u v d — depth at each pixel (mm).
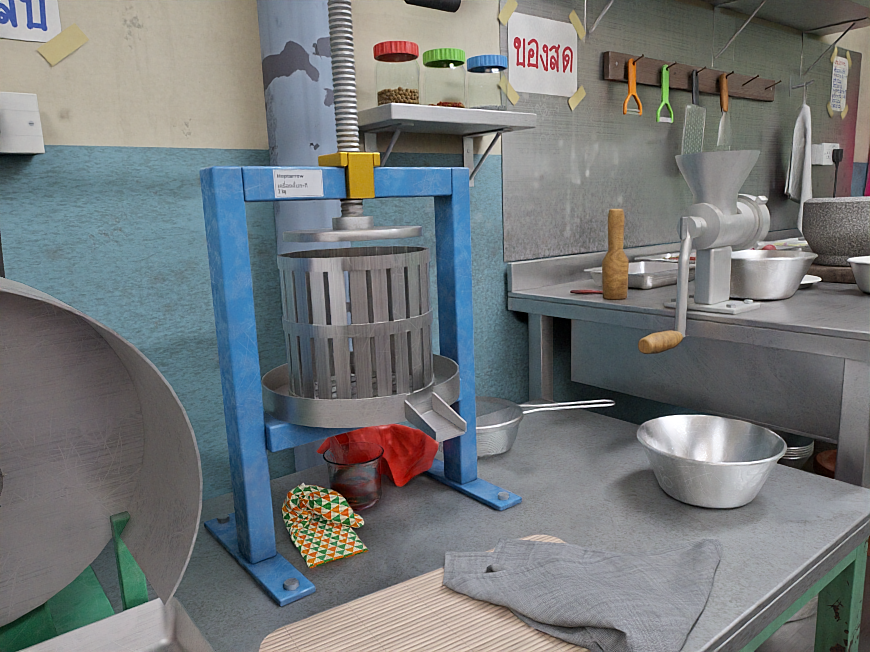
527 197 1379
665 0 1586
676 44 1636
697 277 1054
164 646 584
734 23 1788
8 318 510
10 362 515
